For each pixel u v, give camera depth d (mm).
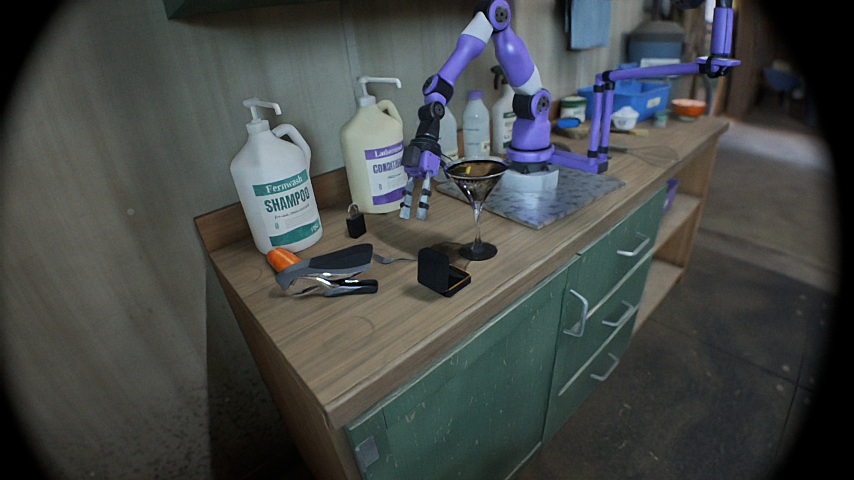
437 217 905
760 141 3972
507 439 925
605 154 837
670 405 1331
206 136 802
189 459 1026
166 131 746
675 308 1782
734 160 3482
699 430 1220
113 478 885
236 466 1147
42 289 675
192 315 910
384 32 991
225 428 1077
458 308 602
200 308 919
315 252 817
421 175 740
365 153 876
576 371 1099
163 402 926
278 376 728
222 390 1031
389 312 612
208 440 1050
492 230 818
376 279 700
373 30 969
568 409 1191
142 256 793
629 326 1357
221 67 773
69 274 704
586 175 1007
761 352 1456
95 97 641
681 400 1340
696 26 2259
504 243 764
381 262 743
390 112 940
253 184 733
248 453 1162
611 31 1740
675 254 1889
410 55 1069
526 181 926
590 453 1224
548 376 957
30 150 592
